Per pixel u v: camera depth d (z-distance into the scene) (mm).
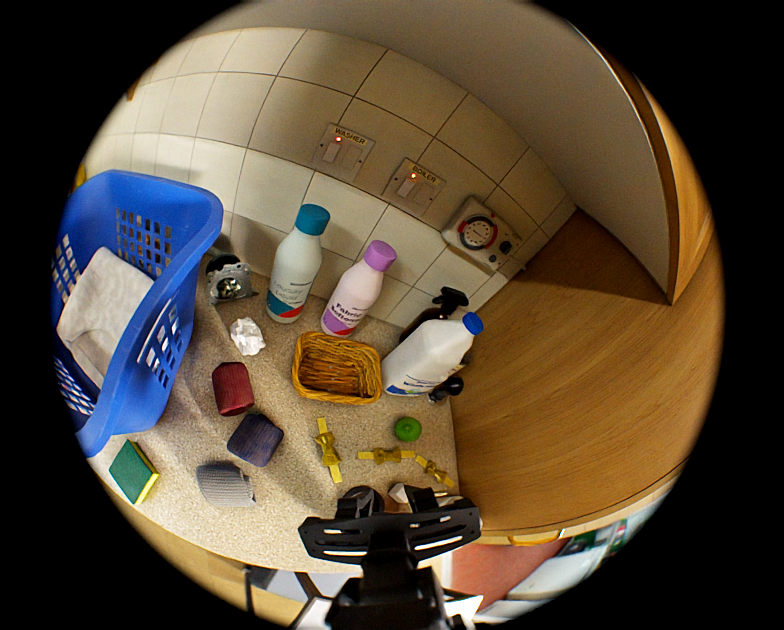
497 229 370
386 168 333
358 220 406
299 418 340
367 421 403
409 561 71
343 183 351
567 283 348
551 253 401
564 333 327
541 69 64
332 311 442
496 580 518
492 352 482
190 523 95
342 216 399
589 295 293
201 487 139
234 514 161
